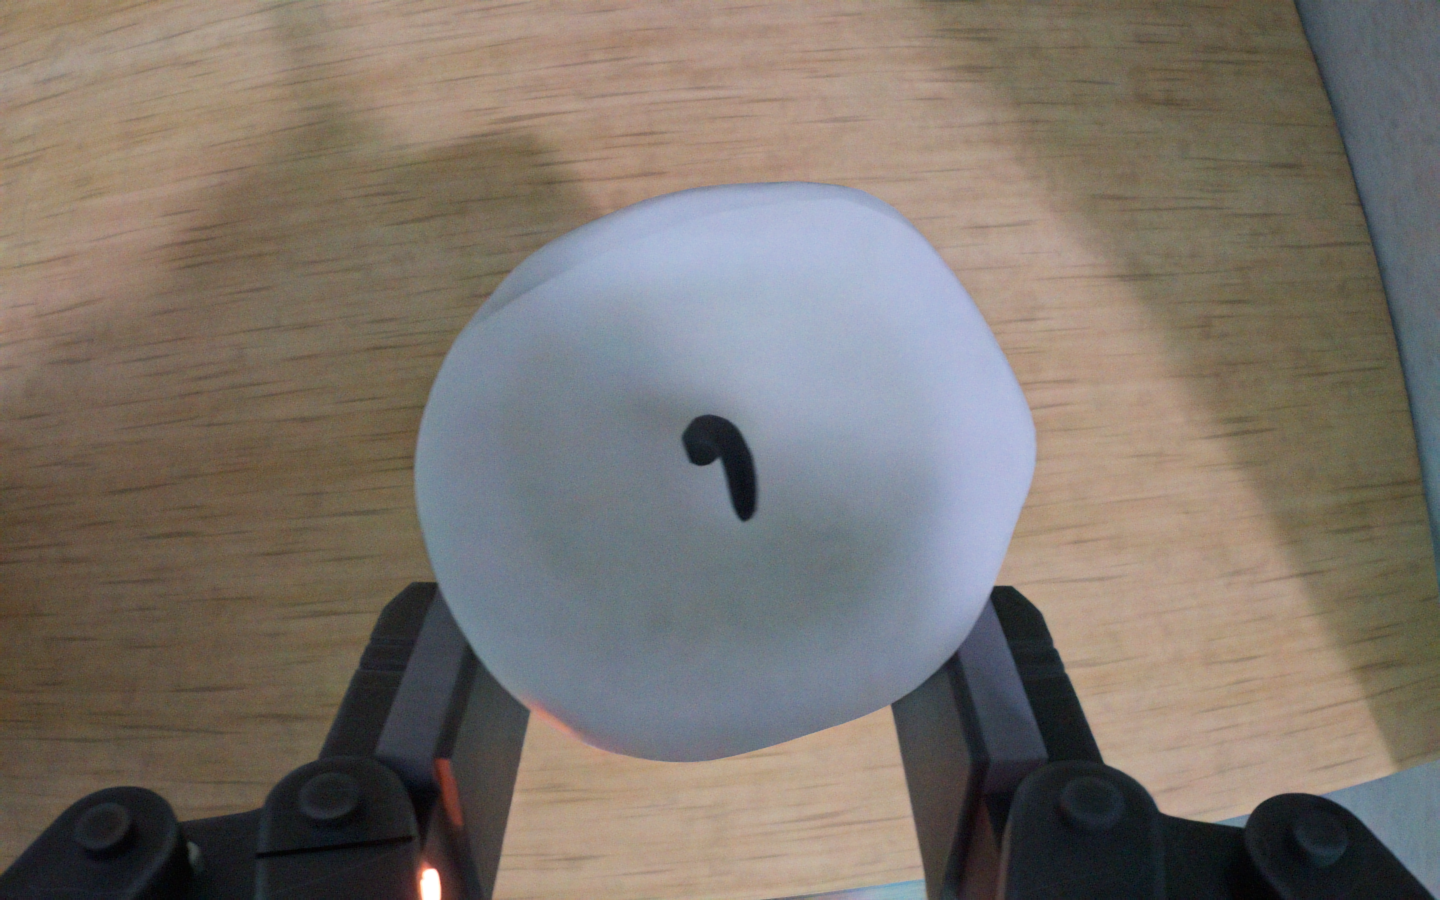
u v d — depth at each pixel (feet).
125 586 0.592
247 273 0.630
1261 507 0.609
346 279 0.629
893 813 0.575
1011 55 0.664
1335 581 0.601
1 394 0.614
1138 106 0.659
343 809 0.230
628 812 0.574
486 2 0.667
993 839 0.253
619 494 0.256
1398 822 0.653
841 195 0.249
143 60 0.661
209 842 0.241
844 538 0.244
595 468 0.256
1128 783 0.246
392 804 0.239
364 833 0.230
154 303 0.626
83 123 0.652
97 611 0.589
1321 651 0.592
